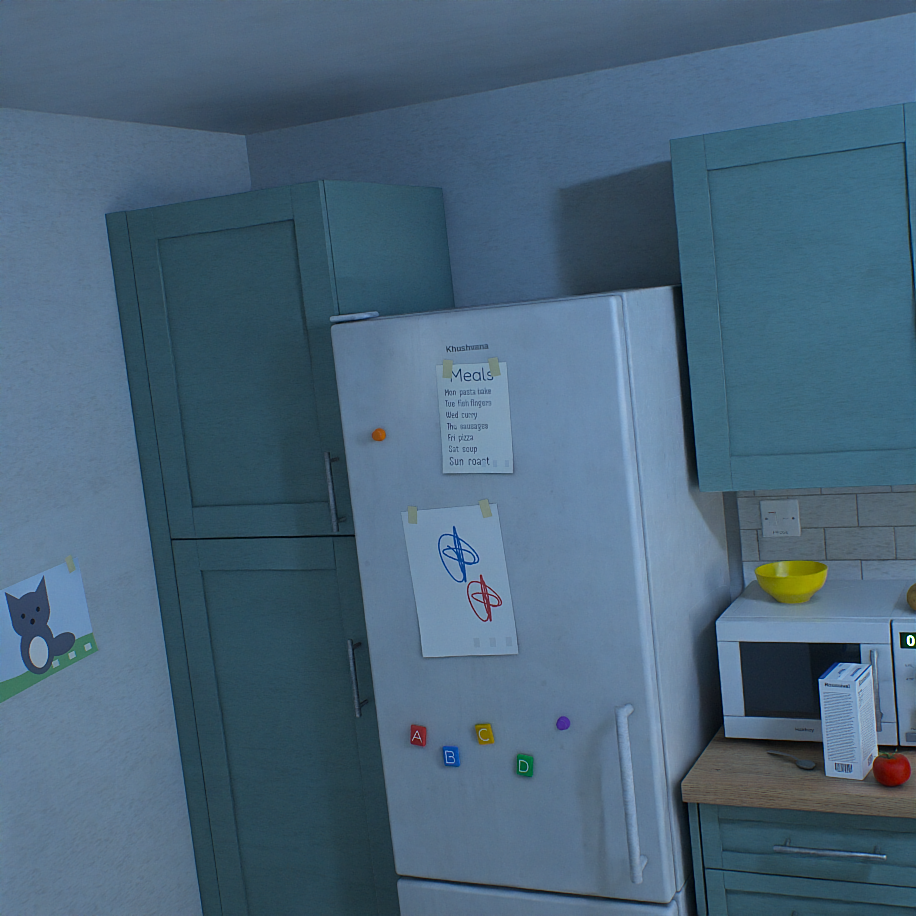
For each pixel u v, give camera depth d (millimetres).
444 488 2542
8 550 2592
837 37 2751
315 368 2722
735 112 2864
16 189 2654
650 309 2531
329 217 2678
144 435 2942
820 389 2563
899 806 2320
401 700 2662
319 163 3320
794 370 2578
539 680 2521
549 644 2500
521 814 2585
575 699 2495
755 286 2585
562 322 2385
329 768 2879
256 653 2914
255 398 2807
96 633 2810
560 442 2424
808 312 2549
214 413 2859
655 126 2943
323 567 2792
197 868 3079
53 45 2131
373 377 2570
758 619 2611
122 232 2879
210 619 2953
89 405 2822
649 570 2459
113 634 2859
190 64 2406
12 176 2646
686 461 2713
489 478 2498
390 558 2619
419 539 2583
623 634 2432
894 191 2448
